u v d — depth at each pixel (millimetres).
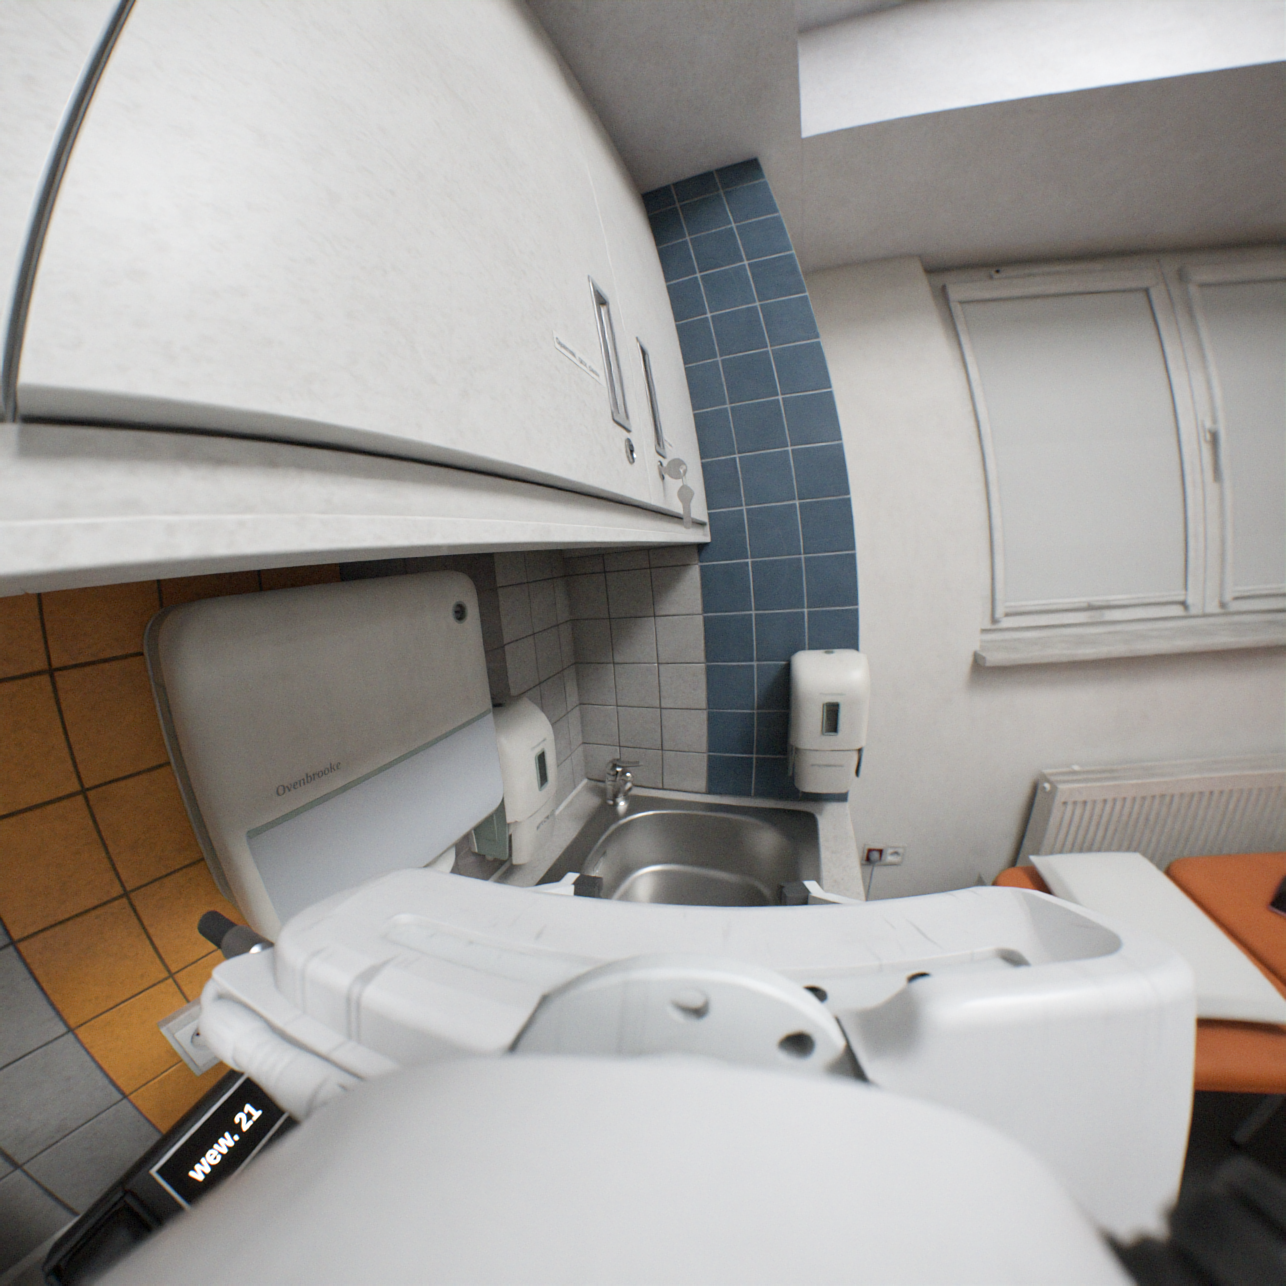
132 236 56
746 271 638
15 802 170
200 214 68
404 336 133
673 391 581
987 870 818
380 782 334
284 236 89
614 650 901
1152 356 459
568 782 898
